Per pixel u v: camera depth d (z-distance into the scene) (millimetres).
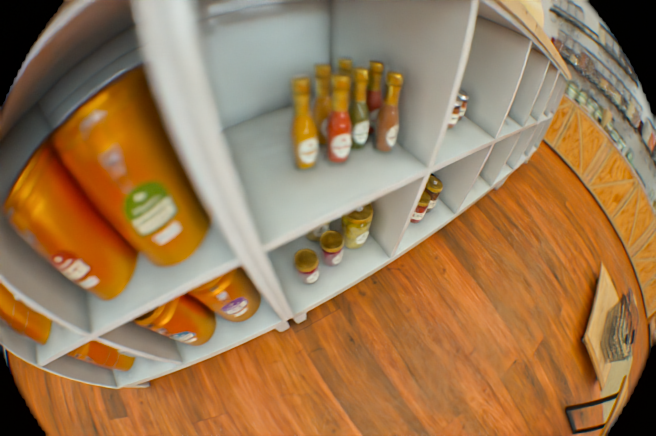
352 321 822
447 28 219
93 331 225
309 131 356
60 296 175
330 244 653
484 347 720
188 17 84
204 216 332
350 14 357
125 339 326
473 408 575
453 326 788
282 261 738
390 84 358
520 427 451
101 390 502
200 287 405
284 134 493
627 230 812
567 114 1272
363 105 379
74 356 260
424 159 431
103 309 253
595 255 910
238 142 483
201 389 639
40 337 147
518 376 609
